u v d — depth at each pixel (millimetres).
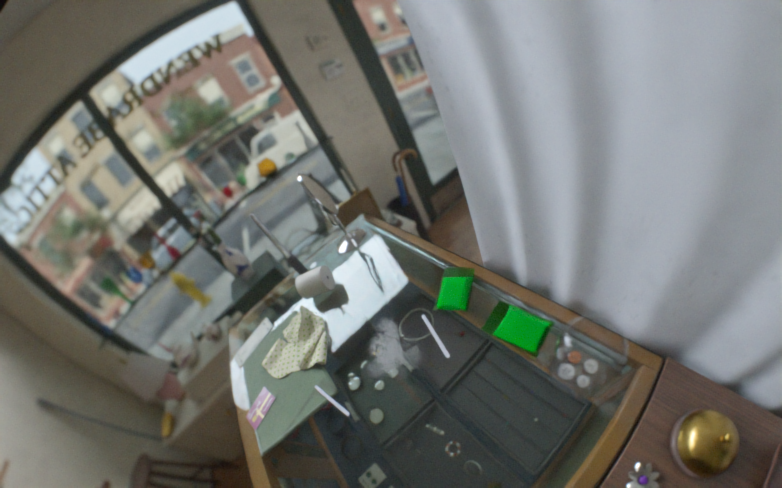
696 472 97
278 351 508
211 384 975
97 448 541
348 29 1144
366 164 1621
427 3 196
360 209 1297
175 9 588
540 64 173
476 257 1707
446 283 456
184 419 908
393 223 1352
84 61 417
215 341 1034
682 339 207
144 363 868
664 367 204
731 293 129
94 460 479
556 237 321
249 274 1029
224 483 1039
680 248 160
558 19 128
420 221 1807
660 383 195
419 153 1849
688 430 127
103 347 855
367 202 1293
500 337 345
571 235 287
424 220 2132
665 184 148
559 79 169
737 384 136
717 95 72
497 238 437
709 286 148
